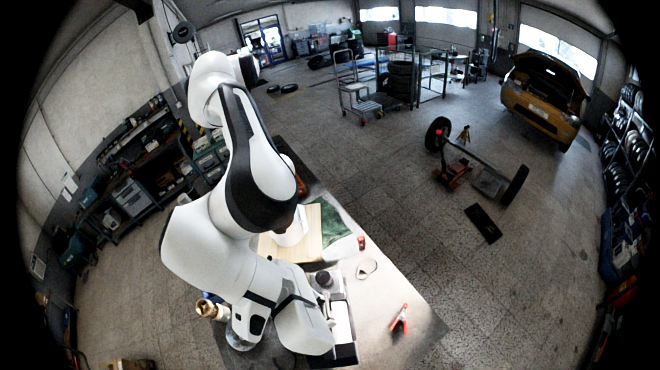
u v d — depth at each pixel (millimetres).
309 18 8023
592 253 802
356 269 704
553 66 1227
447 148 2372
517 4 2424
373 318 568
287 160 583
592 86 1572
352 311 596
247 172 195
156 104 1884
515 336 789
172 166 2668
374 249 749
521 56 1654
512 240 1355
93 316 914
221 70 294
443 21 5355
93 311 977
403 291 615
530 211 1487
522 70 2001
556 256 1054
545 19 1894
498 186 1805
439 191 1917
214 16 4805
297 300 280
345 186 2159
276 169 219
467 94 3617
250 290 215
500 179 1846
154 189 2329
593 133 2189
